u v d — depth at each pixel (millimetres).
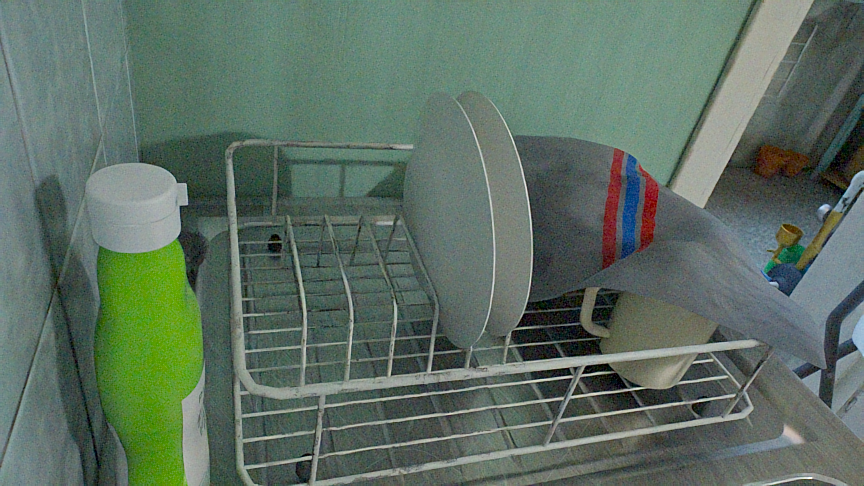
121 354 254
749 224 2740
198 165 627
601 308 606
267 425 421
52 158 272
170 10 532
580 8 648
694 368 557
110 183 237
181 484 312
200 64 567
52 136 273
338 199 667
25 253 233
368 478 383
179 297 264
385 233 643
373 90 634
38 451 244
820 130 3331
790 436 504
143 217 235
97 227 237
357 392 460
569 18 652
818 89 3136
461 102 474
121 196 231
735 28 725
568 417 479
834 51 3010
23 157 233
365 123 655
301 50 587
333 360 482
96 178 238
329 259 588
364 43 601
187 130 601
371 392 462
